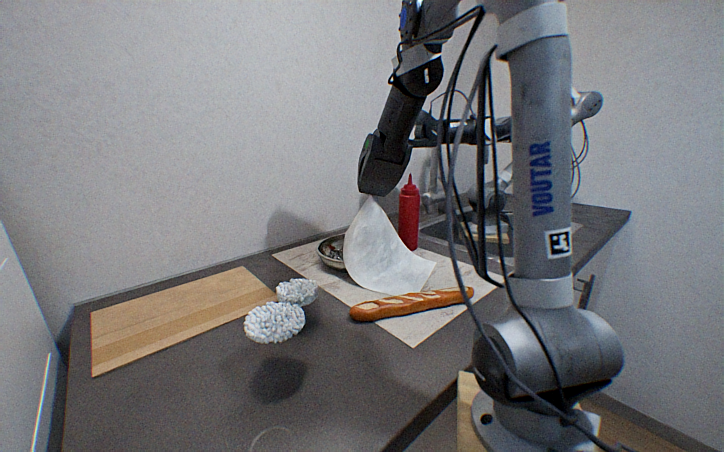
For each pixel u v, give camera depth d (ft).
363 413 1.176
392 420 1.145
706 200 3.226
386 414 1.170
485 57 0.839
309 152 2.851
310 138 2.822
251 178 2.548
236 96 2.317
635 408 4.161
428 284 2.108
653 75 3.308
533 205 0.835
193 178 2.260
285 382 1.330
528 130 0.823
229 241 2.555
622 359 0.852
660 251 3.596
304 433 1.105
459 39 3.884
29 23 1.579
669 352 3.749
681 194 3.356
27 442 1.084
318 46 2.653
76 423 1.168
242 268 2.416
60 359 1.742
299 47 2.545
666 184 3.427
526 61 0.807
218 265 2.509
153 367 1.436
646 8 3.233
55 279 1.889
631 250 3.799
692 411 3.713
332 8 2.653
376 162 1.877
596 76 3.668
